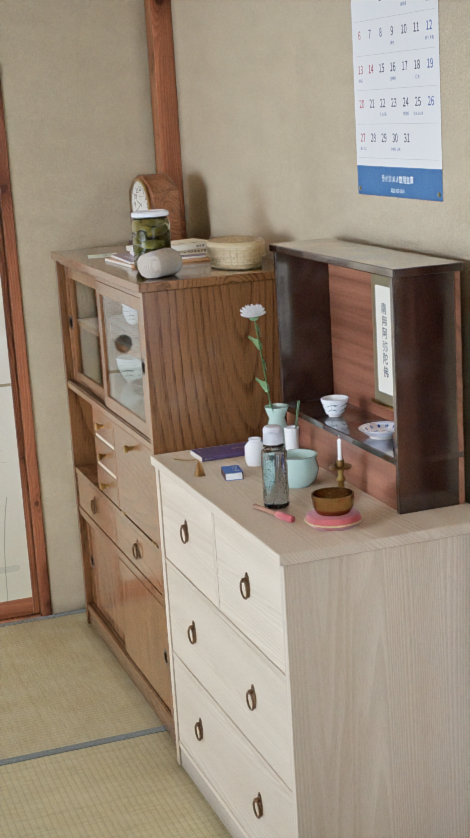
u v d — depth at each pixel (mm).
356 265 2434
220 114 3496
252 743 2546
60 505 4001
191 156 3768
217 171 3578
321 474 2700
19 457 3956
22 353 3868
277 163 3169
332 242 2780
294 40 2978
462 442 2422
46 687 3544
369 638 2327
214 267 3115
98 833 2811
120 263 3300
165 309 2954
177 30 3736
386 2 2539
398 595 2330
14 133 3745
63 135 3791
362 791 2384
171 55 3787
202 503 2607
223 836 2770
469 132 2319
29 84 3733
